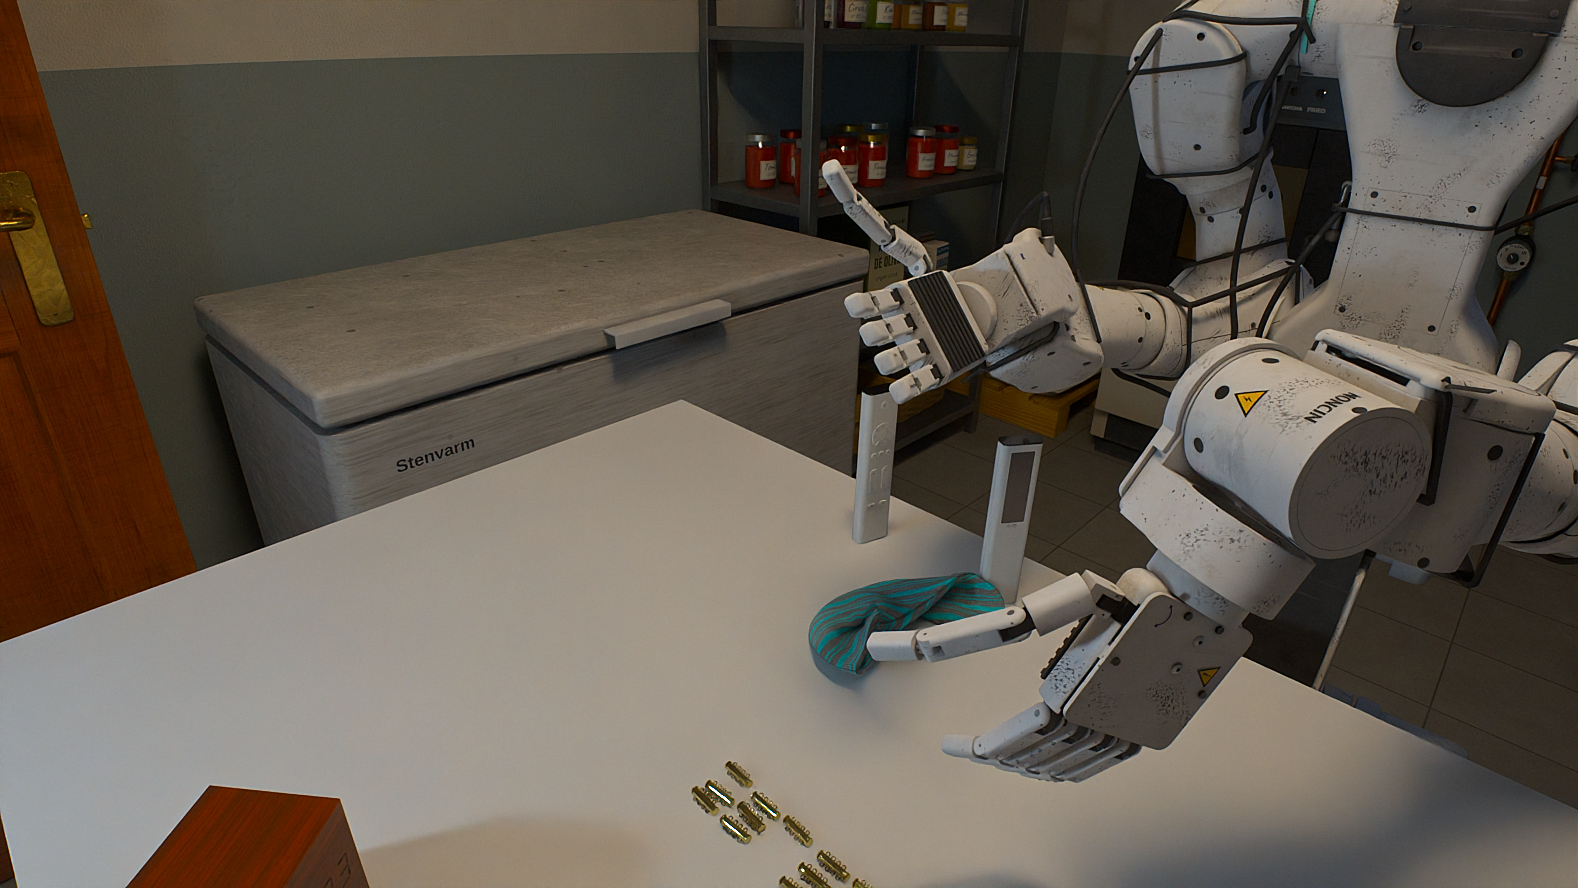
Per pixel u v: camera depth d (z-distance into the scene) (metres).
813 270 1.652
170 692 0.686
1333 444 0.360
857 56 2.496
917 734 0.676
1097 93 3.289
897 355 0.540
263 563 0.854
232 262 1.490
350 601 0.804
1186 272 0.944
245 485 1.628
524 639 0.764
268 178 1.490
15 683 0.686
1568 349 0.570
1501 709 1.787
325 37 1.482
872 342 0.524
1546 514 0.440
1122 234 3.398
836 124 2.524
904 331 0.578
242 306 1.333
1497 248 2.583
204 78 1.370
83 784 0.599
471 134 1.736
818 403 1.807
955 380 3.151
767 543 0.917
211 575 0.832
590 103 1.912
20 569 1.213
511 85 1.764
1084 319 0.768
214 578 0.828
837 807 0.610
